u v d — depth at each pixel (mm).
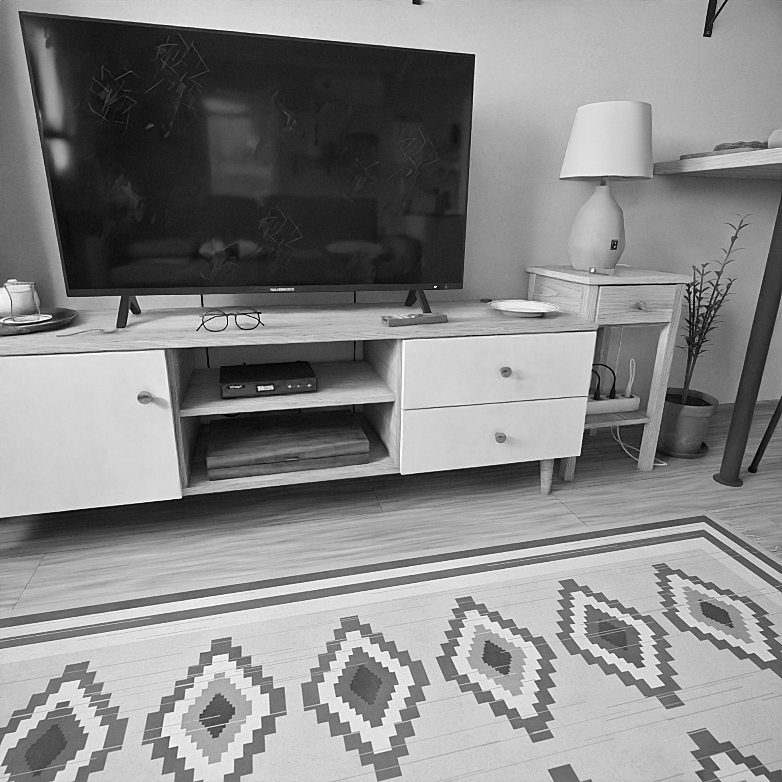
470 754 776
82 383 1062
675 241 1839
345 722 822
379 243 1358
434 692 876
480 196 1620
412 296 1464
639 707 855
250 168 1233
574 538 1303
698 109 1714
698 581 1155
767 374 2127
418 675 908
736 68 1705
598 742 796
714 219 1851
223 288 1297
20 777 735
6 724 810
